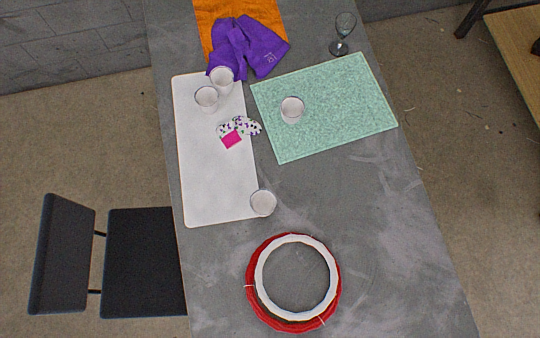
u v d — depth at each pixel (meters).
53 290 1.194
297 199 1.195
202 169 1.229
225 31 1.400
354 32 1.396
